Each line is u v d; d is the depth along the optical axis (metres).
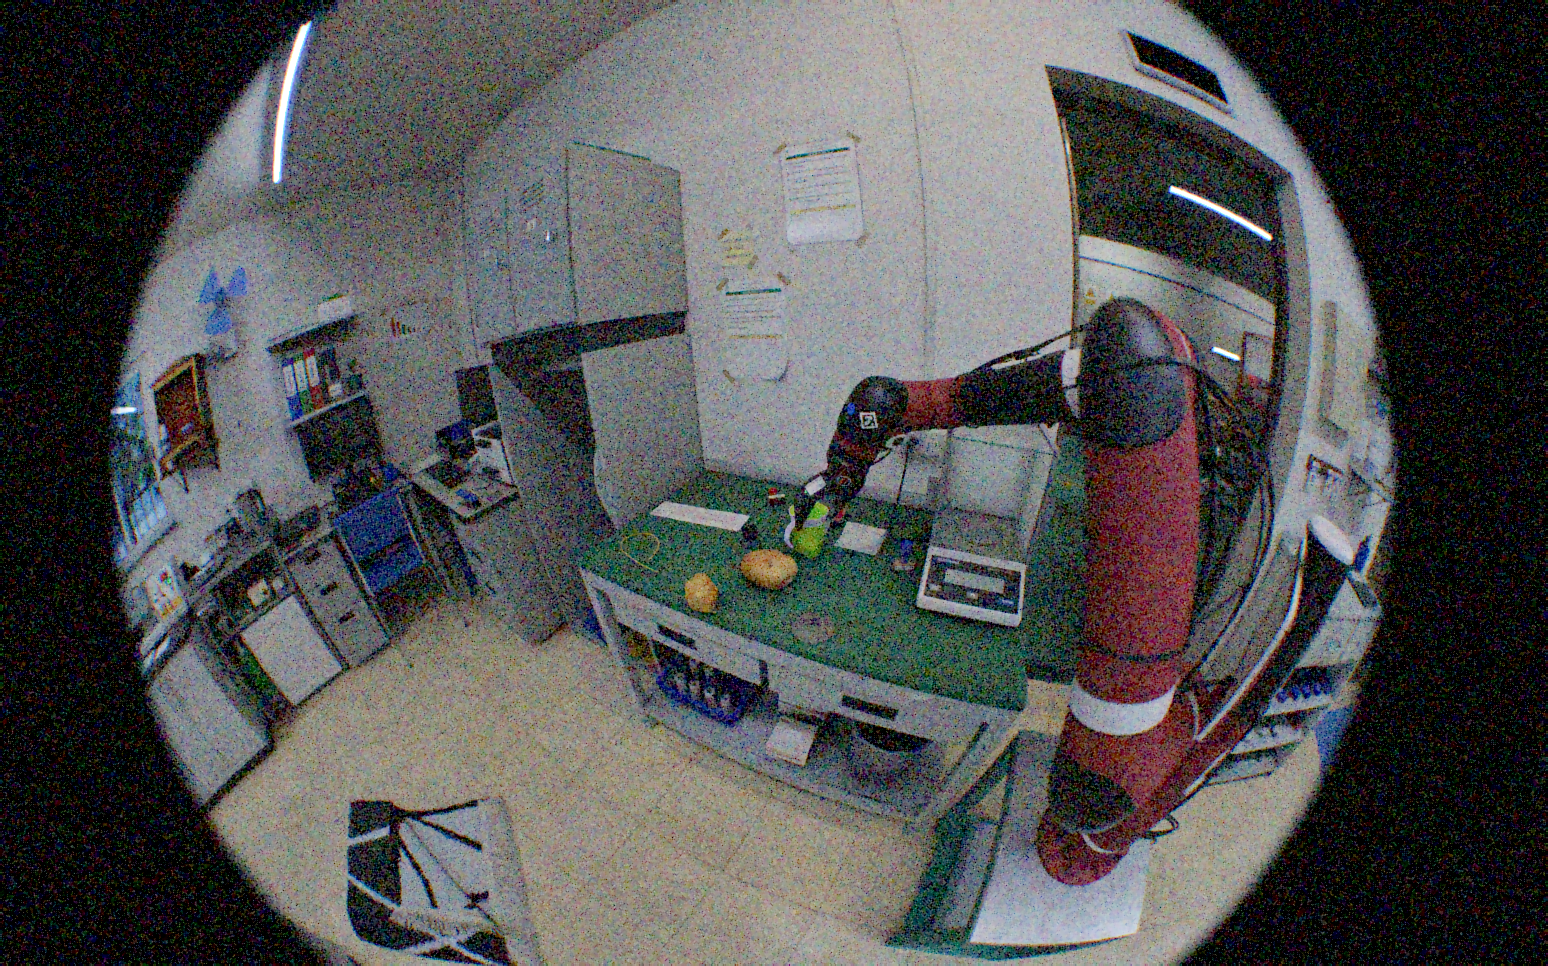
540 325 0.893
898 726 0.622
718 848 0.828
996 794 0.848
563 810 0.896
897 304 0.890
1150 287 2.941
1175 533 0.160
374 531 1.212
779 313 1.050
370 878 0.342
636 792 0.996
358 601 1.257
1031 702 1.135
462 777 0.914
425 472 1.669
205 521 0.552
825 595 0.766
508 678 1.394
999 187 0.633
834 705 0.678
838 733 1.047
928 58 0.522
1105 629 0.203
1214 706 0.164
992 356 0.824
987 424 0.520
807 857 0.788
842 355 1.018
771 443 1.242
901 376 0.963
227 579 0.647
